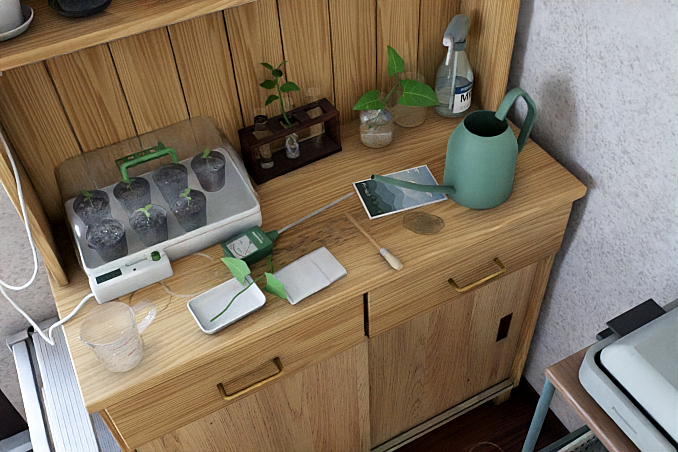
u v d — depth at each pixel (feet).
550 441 5.666
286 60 3.982
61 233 3.925
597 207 4.168
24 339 4.309
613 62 3.614
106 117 3.669
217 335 3.381
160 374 3.245
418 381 4.959
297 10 3.801
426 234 3.798
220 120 4.034
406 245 3.747
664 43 3.271
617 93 3.669
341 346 3.880
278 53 3.924
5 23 2.805
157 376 3.242
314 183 4.132
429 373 4.960
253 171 4.082
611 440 3.086
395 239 3.781
